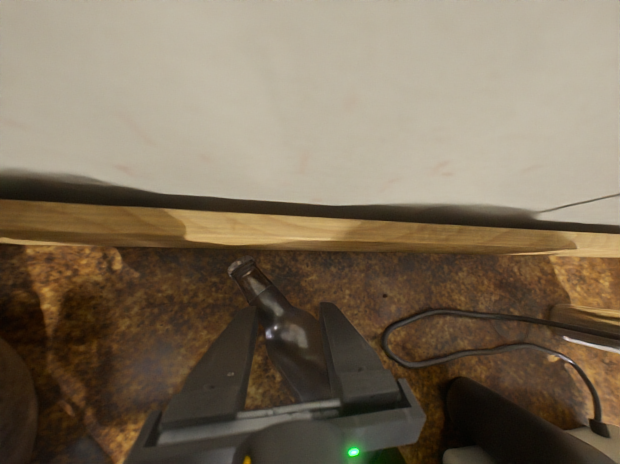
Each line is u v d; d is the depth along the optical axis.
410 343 0.241
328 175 0.119
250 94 0.064
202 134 0.083
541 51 0.051
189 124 0.077
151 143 0.089
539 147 0.091
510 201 0.163
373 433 0.106
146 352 0.187
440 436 0.225
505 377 0.257
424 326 0.249
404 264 0.261
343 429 0.100
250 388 0.198
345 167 0.109
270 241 0.160
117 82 0.060
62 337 0.177
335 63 0.054
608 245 0.217
